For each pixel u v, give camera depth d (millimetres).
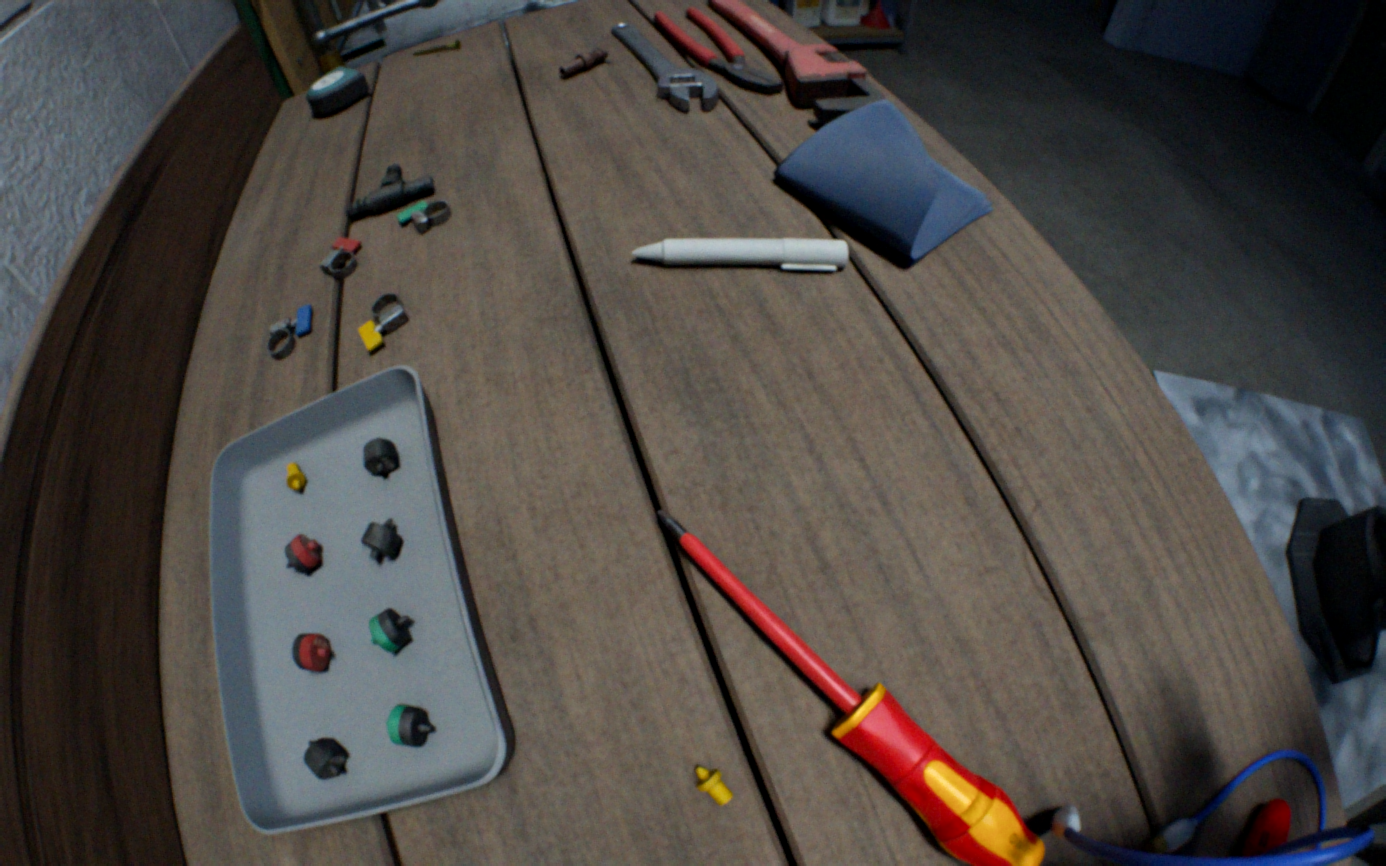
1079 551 258
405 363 320
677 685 236
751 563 262
